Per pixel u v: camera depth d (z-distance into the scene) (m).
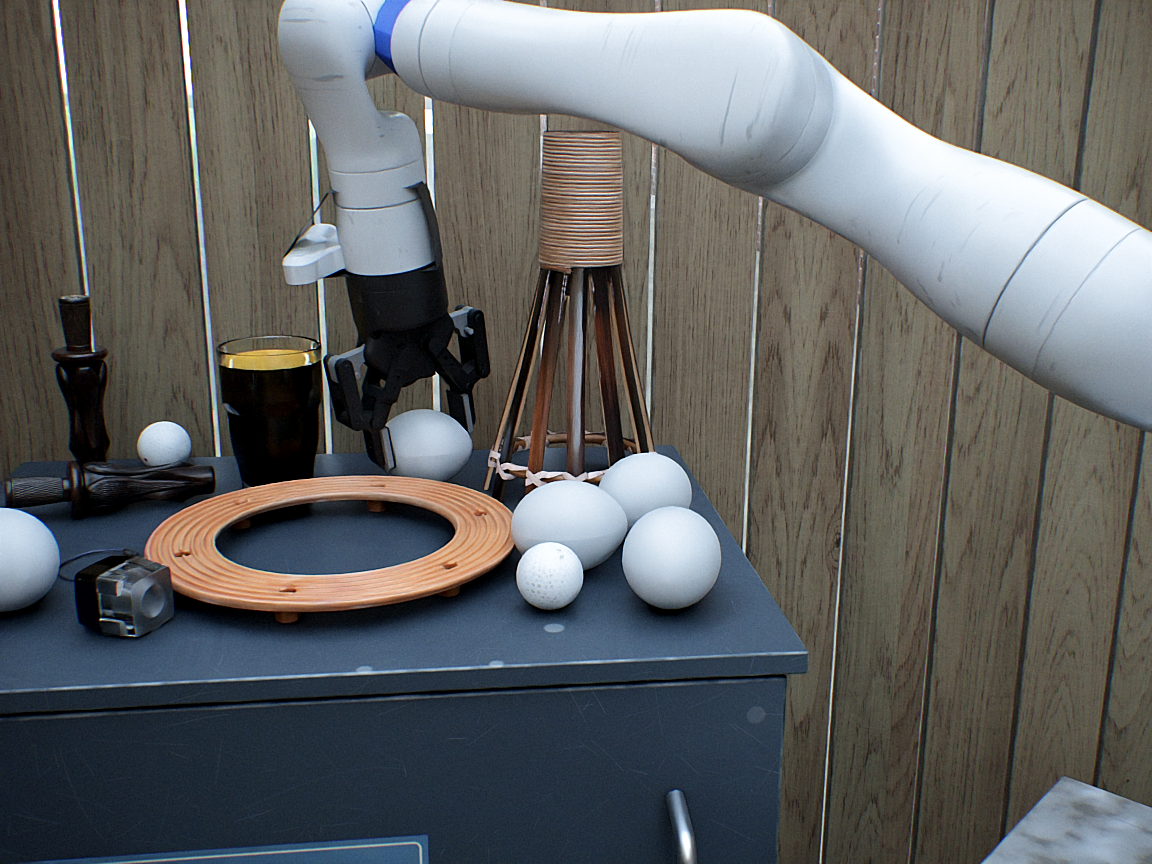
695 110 0.686
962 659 1.342
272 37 1.082
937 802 1.388
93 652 0.732
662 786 0.760
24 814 0.712
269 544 0.902
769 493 1.260
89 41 1.065
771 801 0.772
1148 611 1.354
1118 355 0.597
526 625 0.773
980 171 0.655
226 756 0.718
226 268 1.131
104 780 0.712
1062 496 1.302
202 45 1.077
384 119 0.879
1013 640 1.343
